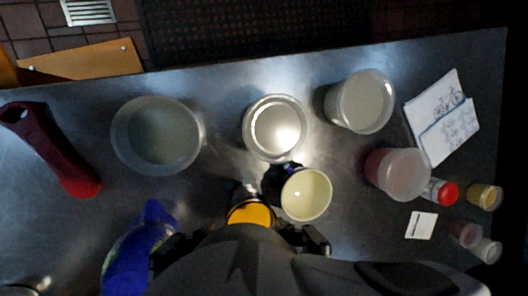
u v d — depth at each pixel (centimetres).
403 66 45.5
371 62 43.3
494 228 215.2
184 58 113.3
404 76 46.1
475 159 56.9
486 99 53.9
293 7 123.6
